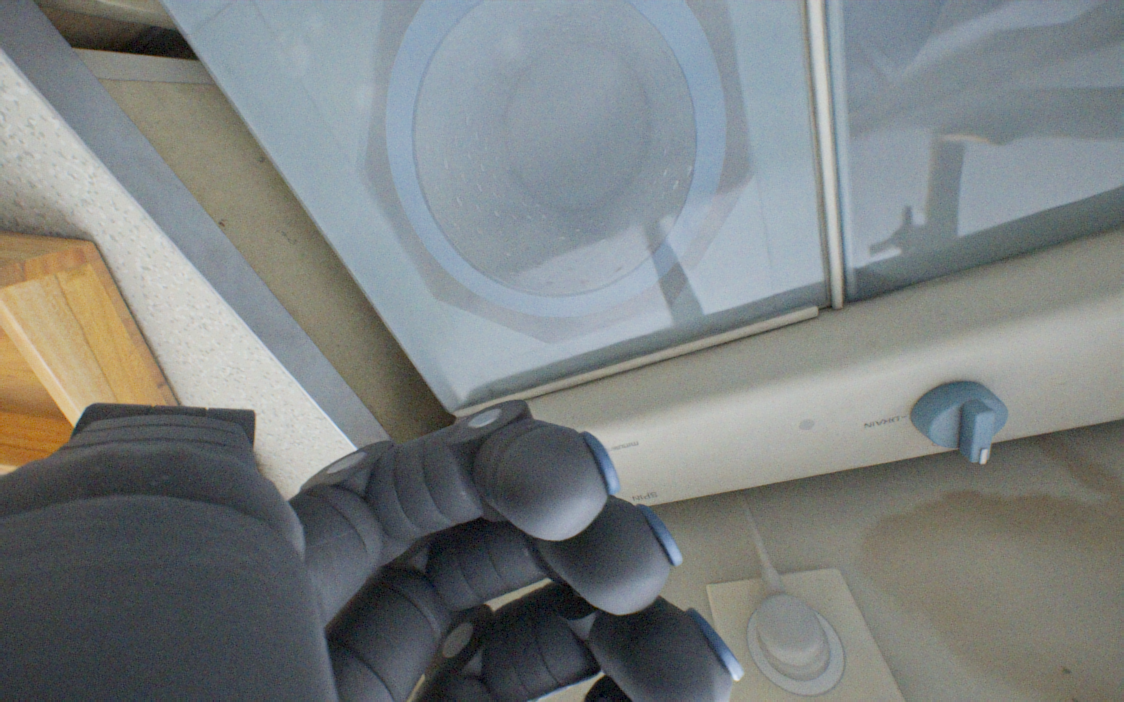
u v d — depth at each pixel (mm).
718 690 71
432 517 88
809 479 325
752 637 248
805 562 278
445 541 101
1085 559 224
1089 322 208
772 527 306
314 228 366
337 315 362
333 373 296
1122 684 186
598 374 324
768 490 331
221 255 244
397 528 89
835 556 274
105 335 234
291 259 333
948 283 260
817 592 254
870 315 265
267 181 333
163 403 273
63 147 199
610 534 76
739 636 251
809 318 287
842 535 283
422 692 97
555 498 66
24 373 272
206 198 282
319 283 353
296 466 314
